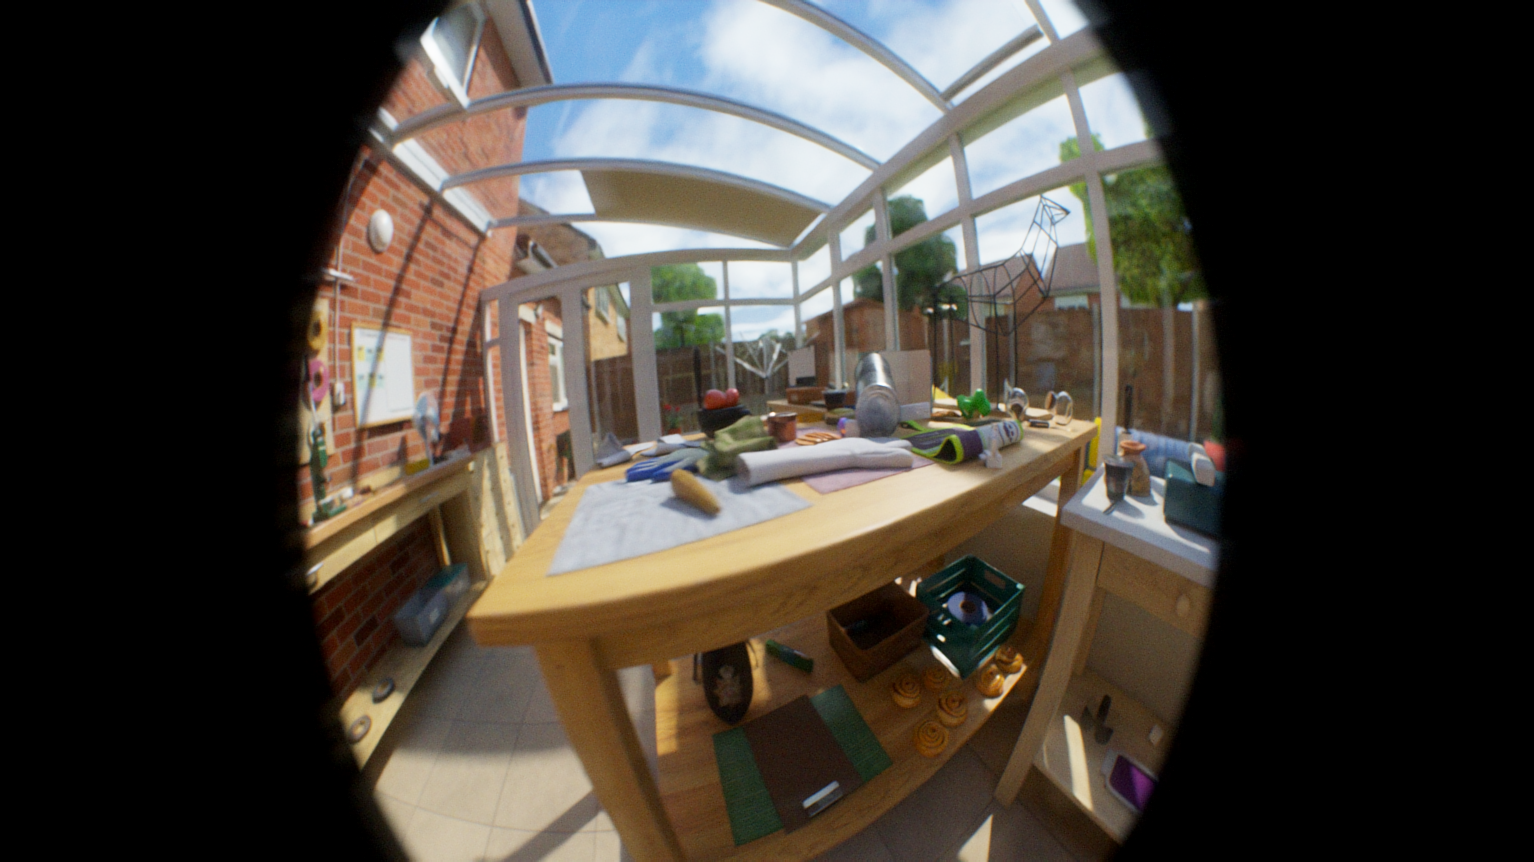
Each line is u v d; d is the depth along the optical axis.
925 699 0.772
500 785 0.651
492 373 2.470
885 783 0.582
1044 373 4.006
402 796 0.363
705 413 0.849
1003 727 0.778
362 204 0.515
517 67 1.866
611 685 0.305
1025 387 4.452
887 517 0.320
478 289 2.100
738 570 0.261
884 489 0.397
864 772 0.621
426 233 1.207
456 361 1.811
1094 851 0.245
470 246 1.863
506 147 2.192
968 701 0.711
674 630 0.316
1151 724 0.288
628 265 2.661
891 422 0.604
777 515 0.356
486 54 1.272
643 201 2.333
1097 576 0.388
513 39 1.504
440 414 1.594
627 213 2.471
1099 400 2.987
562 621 0.214
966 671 0.782
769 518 0.351
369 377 0.810
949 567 1.086
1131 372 2.124
